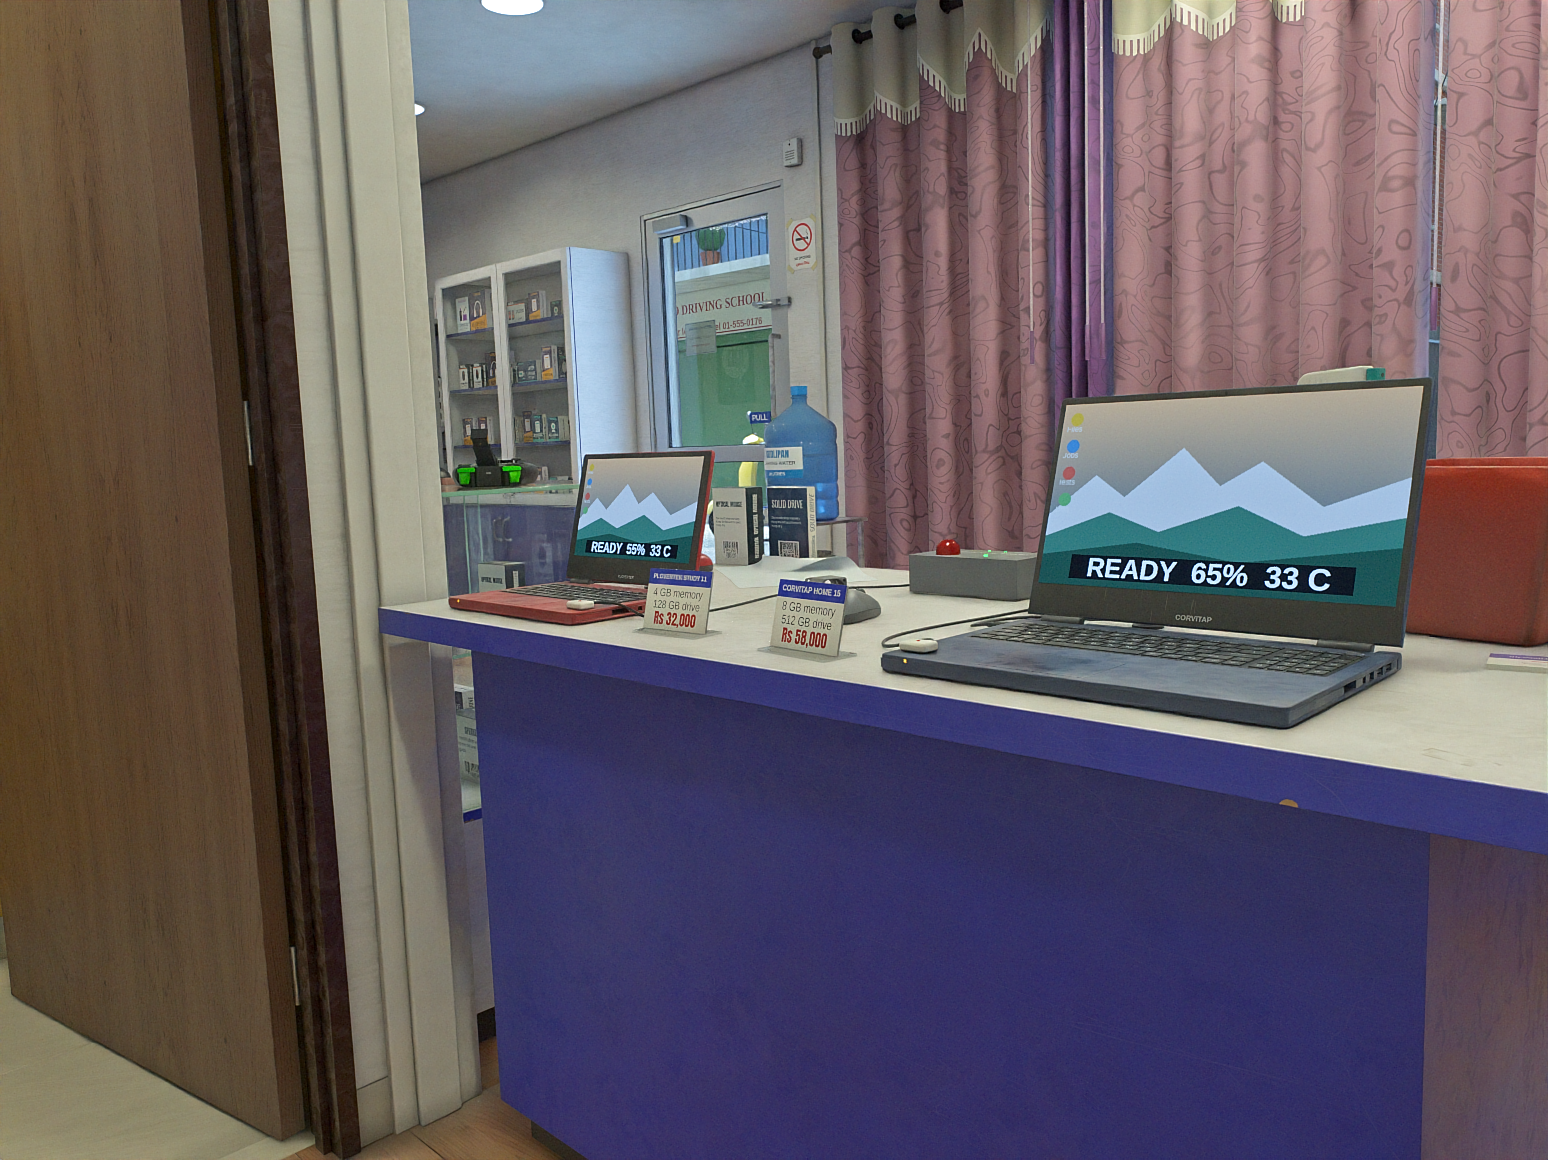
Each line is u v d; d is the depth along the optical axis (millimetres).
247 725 1643
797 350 4863
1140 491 1158
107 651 1846
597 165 5668
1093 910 964
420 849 1717
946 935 1078
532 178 6057
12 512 1983
